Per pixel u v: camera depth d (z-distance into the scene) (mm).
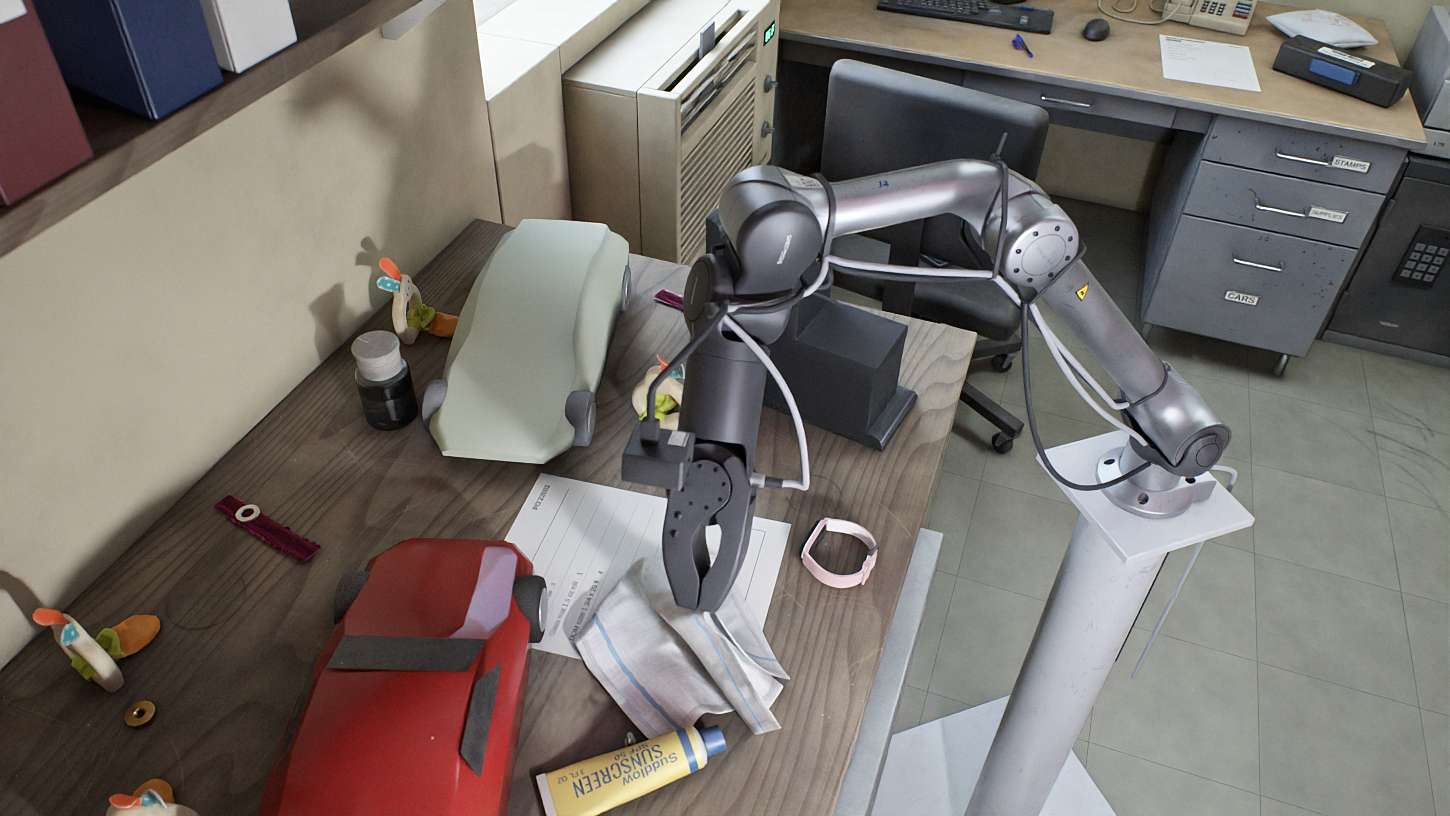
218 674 916
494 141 1511
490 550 969
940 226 1963
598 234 1314
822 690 919
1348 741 1888
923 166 788
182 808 760
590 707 901
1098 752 1865
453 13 1330
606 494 1094
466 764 760
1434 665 2019
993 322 2106
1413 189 2499
